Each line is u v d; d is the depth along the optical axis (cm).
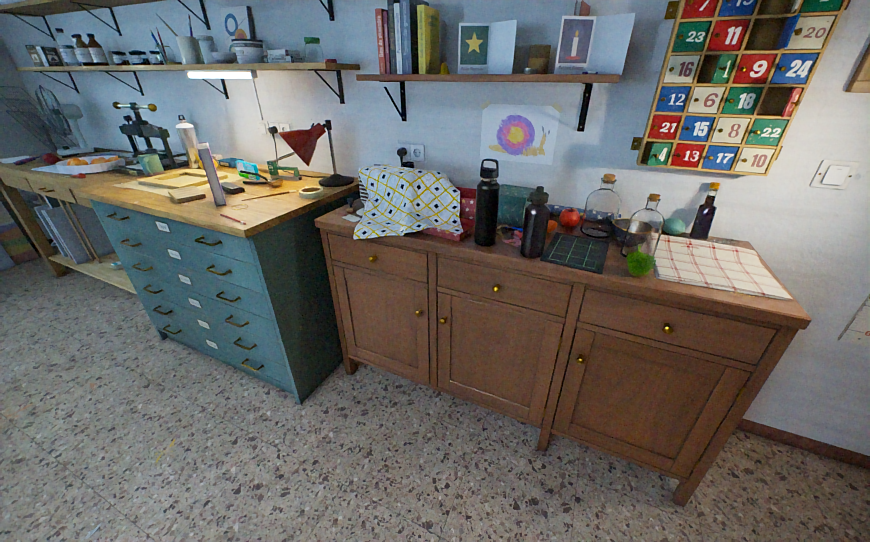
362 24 139.6
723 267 98.7
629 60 109.2
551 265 100.5
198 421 150.5
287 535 113.2
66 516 117.8
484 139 139.2
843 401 126.4
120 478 129.0
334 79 155.7
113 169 200.0
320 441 142.4
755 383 92.0
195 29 176.4
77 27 214.4
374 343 155.1
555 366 117.6
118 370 176.4
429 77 118.1
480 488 126.4
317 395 163.0
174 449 139.1
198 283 148.2
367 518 117.6
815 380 127.2
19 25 239.3
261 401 159.9
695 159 107.6
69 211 232.6
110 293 239.0
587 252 107.4
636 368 105.6
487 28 111.7
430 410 156.0
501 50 111.3
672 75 101.2
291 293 139.4
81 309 222.4
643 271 93.6
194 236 132.8
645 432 114.6
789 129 100.8
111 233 162.6
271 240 125.1
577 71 104.9
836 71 92.1
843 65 91.2
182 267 148.4
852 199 101.8
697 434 106.0
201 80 190.2
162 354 186.7
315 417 152.5
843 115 95.1
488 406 140.6
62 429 146.8
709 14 92.5
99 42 211.9
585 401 119.4
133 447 139.8
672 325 94.5
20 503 121.3
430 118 144.9
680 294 88.1
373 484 127.5
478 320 123.6
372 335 153.2
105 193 147.4
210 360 182.9
